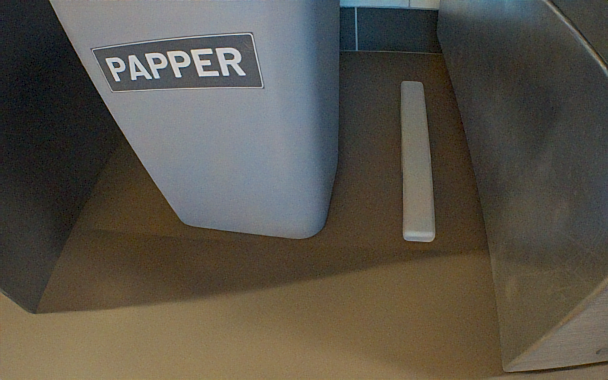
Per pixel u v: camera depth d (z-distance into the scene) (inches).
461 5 17.70
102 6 9.15
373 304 15.74
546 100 9.03
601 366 12.39
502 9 11.80
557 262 8.27
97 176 21.84
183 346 14.94
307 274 16.89
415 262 16.87
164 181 16.00
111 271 17.55
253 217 17.06
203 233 18.76
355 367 14.03
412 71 26.71
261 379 13.93
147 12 9.27
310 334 15.09
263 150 13.33
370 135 22.45
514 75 11.33
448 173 20.12
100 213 20.13
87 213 20.21
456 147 21.36
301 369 14.13
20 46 14.13
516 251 11.17
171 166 15.02
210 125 12.71
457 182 19.67
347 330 15.09
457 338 14.36
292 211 16.12
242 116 12.15
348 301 15.93
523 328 9.90
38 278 16.42
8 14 12.85
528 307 9.76
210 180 15.33
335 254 17.49
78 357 14.49
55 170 17.90
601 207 6.41
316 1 9.70
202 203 16.89
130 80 11.44
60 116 17.96
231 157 13.92
